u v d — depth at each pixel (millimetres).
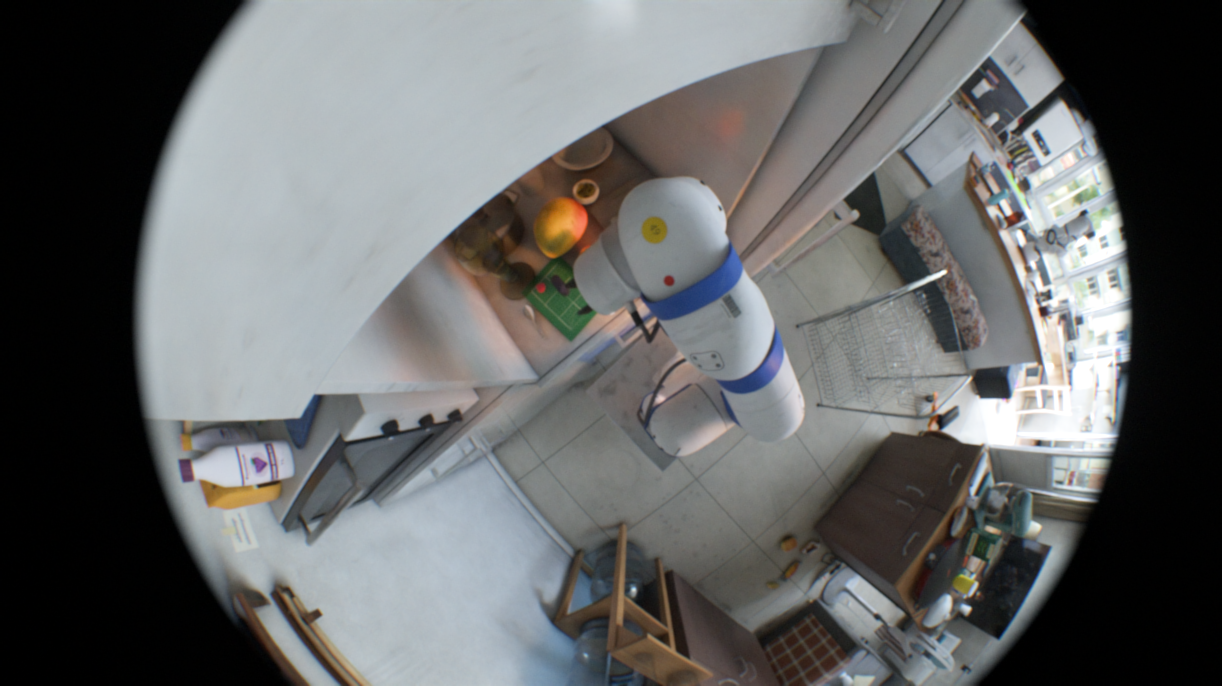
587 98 105
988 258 935
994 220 784
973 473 580
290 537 224
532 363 642
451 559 655
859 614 1070
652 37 91
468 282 610
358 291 93
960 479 628
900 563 598
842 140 298
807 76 235
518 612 669
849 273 1582
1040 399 930
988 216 805
